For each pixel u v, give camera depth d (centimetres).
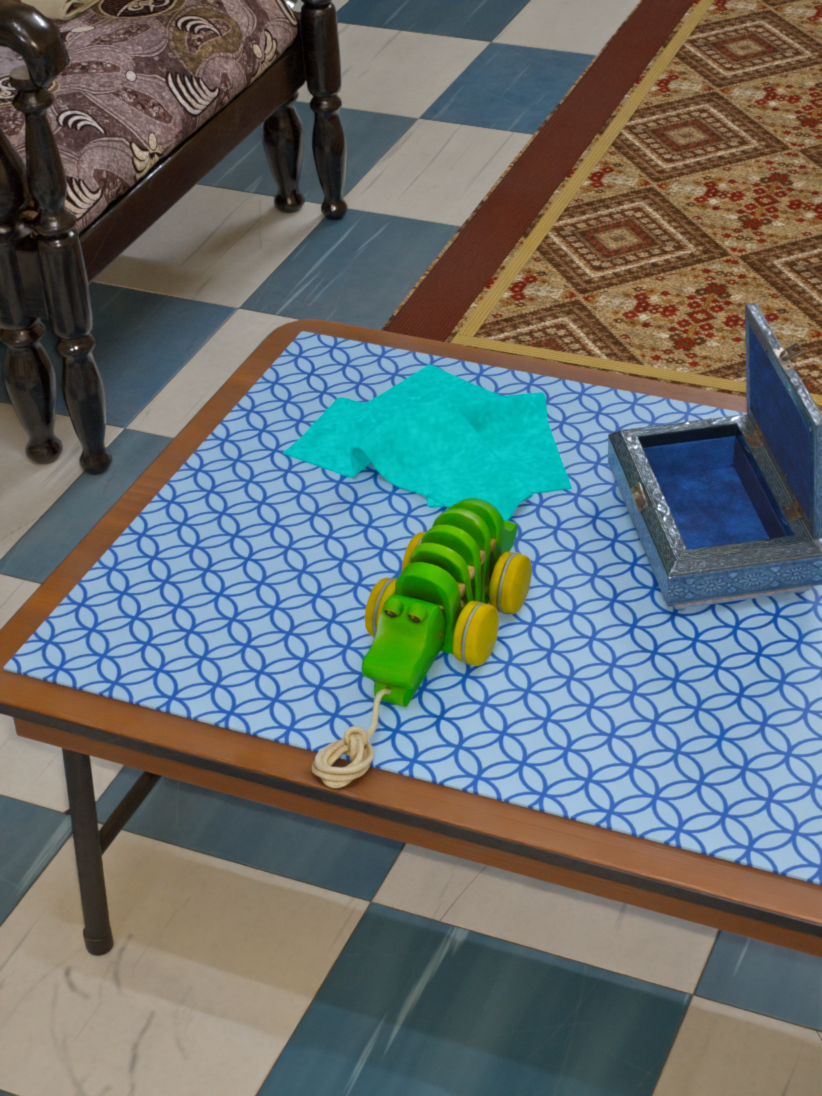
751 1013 171.0
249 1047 170.9
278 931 181.1
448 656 158.4
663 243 276.5
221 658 159.6
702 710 151.9
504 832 143.3
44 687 158.3
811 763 146.8
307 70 273.8
